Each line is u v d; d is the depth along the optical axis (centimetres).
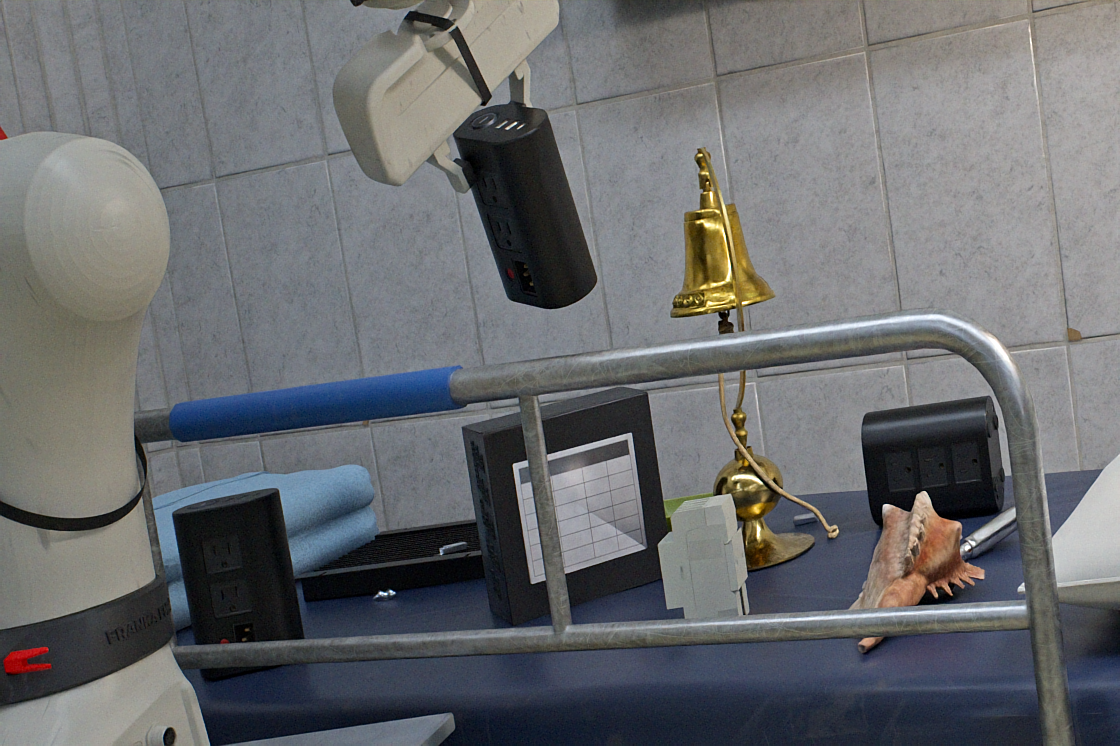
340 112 117.7
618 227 190.5
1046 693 98.9
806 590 136.3
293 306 210.3
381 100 116.0
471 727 123.0
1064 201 170.0
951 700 107.8
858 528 154.0
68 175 91.5
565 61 189.7
